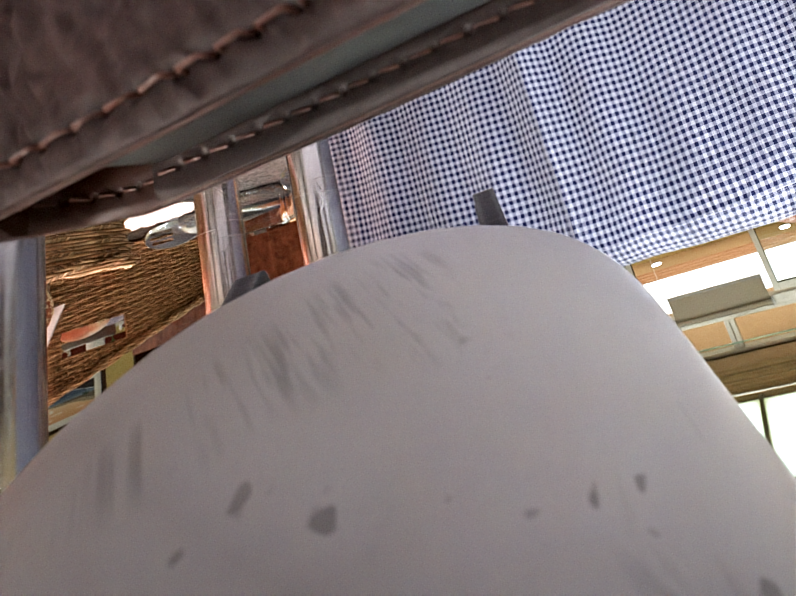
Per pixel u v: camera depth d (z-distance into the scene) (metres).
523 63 0.358
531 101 0.349
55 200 0.054
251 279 0.073
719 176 0.306
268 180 0.744
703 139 0.315
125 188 0.056
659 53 0.340
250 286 0.072
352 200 0.418
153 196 0.054
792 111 0.299
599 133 0.337
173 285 0.832
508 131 0.367
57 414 5.305
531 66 0.359
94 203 0.055
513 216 0.348
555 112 0.353
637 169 0.325
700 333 4.642
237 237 0.351
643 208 0.316
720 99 0.317
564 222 0.331
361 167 0.421
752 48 0.314
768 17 0.319
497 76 0.377
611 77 0.349
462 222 0.368
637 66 0.349
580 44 0.356
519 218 0.348
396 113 0.414
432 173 0.384
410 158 0.400
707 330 4.653
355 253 0.050
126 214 0.055
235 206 0.359
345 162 0.429
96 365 0.693
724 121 0.315
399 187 0.396
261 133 0.051
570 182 0.336
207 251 0.338
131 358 6.079
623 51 0.356
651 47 0.344
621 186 0.324
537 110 0.348
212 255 0.337
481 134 0.370
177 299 0.827
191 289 0.853
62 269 0.376
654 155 0.331
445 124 0.392
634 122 0.339
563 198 0.332
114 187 0.056
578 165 0.343
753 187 0.300
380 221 0.398
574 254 0.053
